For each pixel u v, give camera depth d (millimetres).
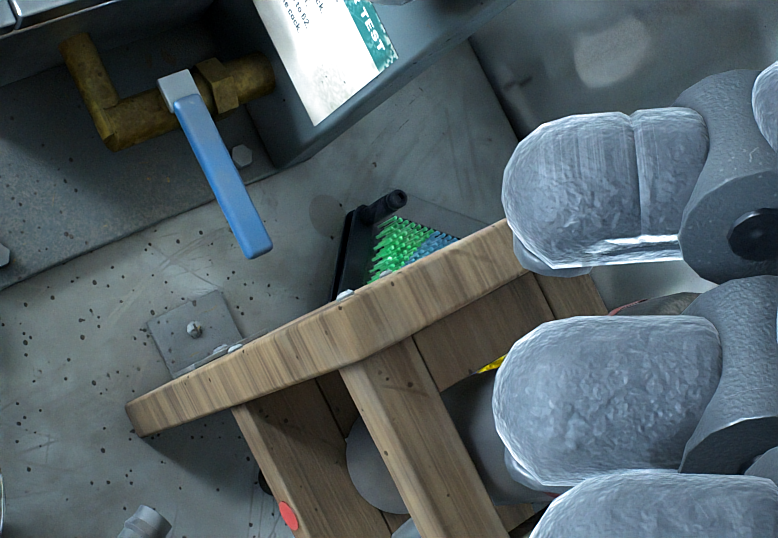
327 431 434
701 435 94
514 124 685
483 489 347
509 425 101
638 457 97
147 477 535
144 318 551
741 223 105
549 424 98
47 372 524
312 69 525
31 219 530
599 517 82
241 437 560
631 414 96
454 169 651
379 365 340
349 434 434
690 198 105
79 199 543
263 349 381
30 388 519
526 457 101
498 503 371
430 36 449
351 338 330
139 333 548
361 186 621
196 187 571
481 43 679
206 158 509
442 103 657
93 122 554
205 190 573
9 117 535
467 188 652
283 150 577
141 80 570
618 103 611
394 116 640
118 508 525
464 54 672
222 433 556
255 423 422
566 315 375
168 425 492
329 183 613
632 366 97
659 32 569
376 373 339
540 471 101
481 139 664
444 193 644
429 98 654
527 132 678
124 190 554
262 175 589
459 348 354
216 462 551
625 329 100
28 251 526
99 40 541
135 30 554
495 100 675
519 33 650
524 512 465
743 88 109
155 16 547
